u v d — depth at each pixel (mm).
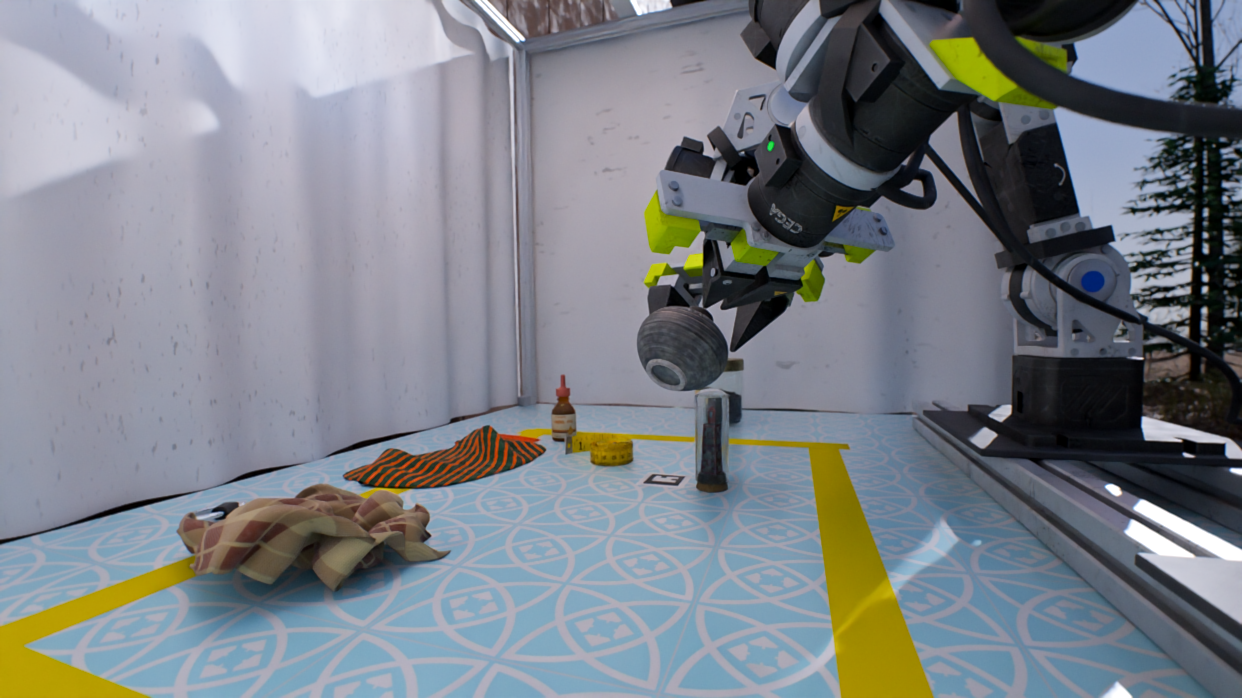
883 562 310
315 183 598
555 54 1018
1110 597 251
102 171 416
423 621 253
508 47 1015
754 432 715
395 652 228
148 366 447
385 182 724
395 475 492
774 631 241
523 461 561
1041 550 318
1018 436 415
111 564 315
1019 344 494
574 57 1008
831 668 213
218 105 498
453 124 869
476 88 916
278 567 262
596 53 1001
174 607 265
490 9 890
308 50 586
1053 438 392
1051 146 427
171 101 455
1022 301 457
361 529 284
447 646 233
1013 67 119
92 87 406
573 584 291
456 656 225
